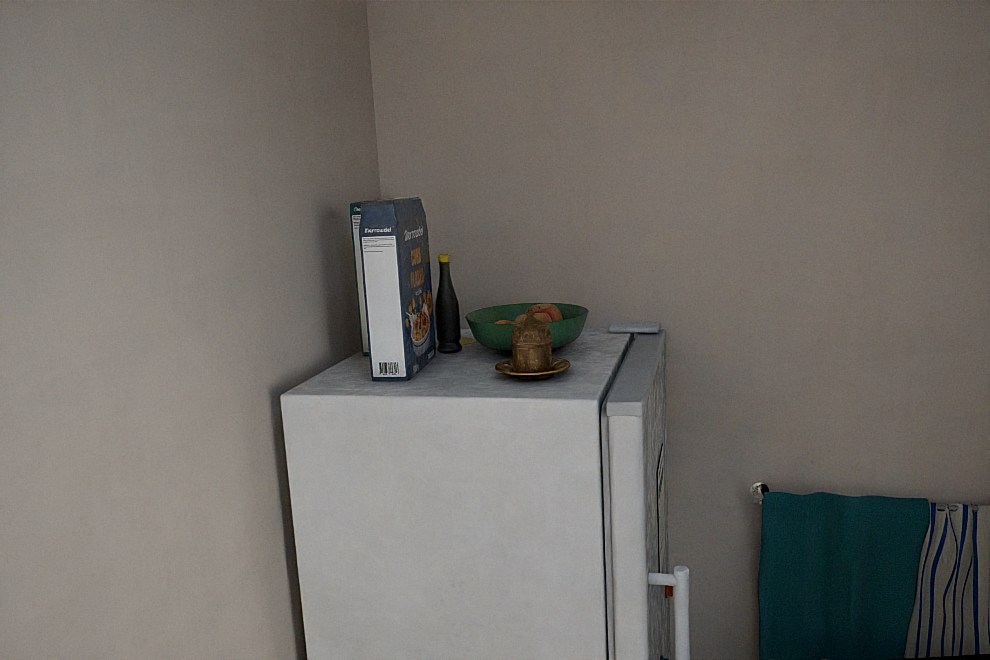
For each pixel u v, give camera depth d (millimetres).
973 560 1731
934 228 1711
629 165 1829
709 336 1859
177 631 1234
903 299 1750
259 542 1453
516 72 1848
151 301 1181
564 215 1883
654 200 1831
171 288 1223
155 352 1188
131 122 1142
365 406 1371
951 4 1628
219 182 1341
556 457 1310
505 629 1389
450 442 1348
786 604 1841
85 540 1057
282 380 1531
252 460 1432
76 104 1045
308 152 1630
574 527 1325
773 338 1827
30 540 973
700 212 1813
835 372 1811
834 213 1750
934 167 1689
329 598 1458
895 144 1698
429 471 1366
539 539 1344
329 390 1416
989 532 1716
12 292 949
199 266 1289
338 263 1756
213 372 1324
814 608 1838
